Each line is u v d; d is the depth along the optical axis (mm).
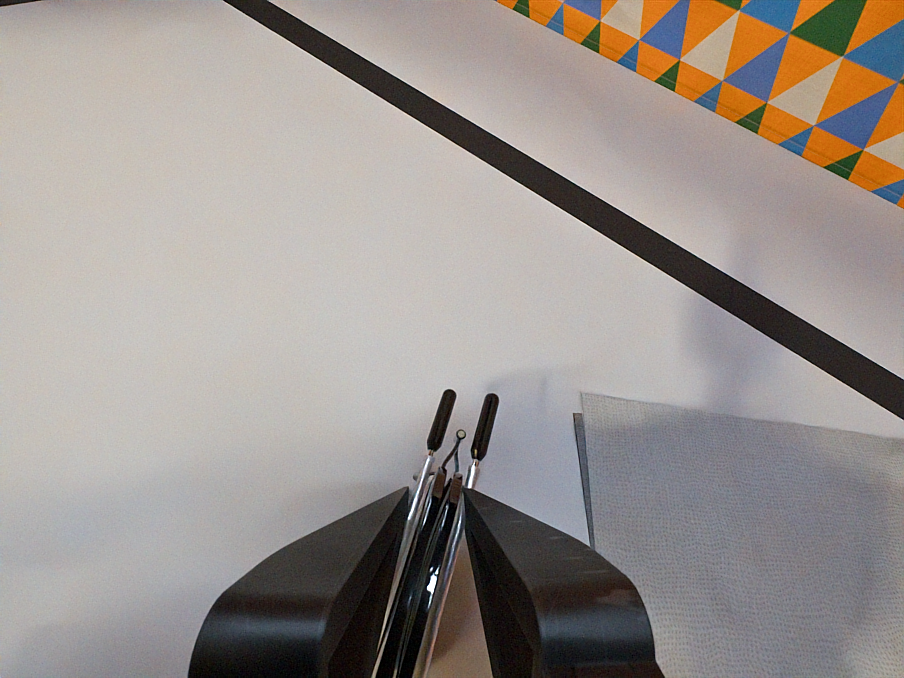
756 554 165
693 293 248
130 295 179
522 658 85
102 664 116
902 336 263
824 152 369
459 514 125
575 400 192
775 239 297
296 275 201
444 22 397
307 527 144
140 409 155
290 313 189
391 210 239
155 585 127
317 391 171
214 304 184
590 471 171
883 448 206
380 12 383
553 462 173
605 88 383
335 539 83
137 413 154
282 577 66
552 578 66
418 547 108
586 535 159
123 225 199
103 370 160
